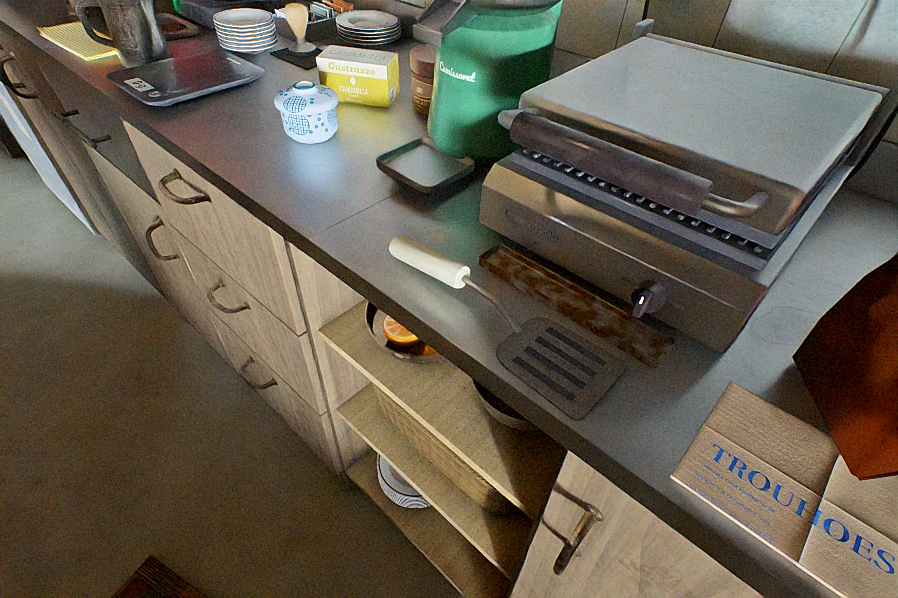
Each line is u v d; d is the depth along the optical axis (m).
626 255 0.476
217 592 1.115
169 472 1.308
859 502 0.377
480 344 0.480
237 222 0.764
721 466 0.393
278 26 1.097
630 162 0.373
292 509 1.248
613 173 0.381
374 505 1.261
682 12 0.744
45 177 2.039
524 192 0.536
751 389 0.452
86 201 1.695
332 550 1.182
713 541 0.366
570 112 0.475
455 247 0.588
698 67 0.564
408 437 0.961
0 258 1.889
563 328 0.496
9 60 1.243
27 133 1.723
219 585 1.125
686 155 0.421
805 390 0.454
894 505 0.377
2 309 1.705
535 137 0.415
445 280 0.508
